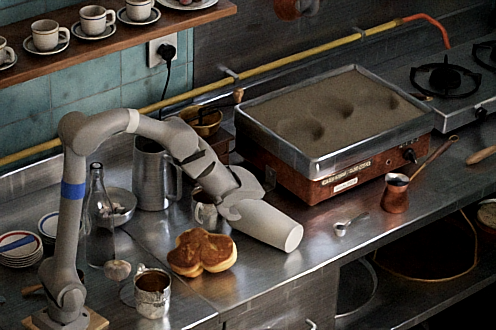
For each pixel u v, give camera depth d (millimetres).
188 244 2825
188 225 2960
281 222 2857
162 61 3128
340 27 3503
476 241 3442
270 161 3082
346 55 3551
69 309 2546
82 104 3042
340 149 2976
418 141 3167
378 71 3623
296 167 2987
